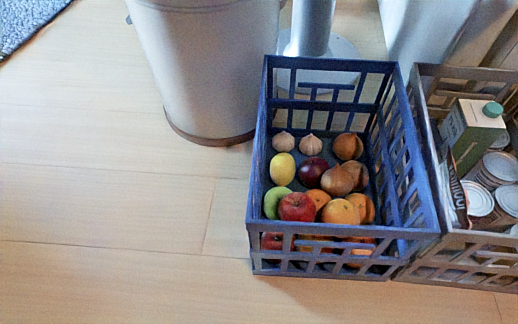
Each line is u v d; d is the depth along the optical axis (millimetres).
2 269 620
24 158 765
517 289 589
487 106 573
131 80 923
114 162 764
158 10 515
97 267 626
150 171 752
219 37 553
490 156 655
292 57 616
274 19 617
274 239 603
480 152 624
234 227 680
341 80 926
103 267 626
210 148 793
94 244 651
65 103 868
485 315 593
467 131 579
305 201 580
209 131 752
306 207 572
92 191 719
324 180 655
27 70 937
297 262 635
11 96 877
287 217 574
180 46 563
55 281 609
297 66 632
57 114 845
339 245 475
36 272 618
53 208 694
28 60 962
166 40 561
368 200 641
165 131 820
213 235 669
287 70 938
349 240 598
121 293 600
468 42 610
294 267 629
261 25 585
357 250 583
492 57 658
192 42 554
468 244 663
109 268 625
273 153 781
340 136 749
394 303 602
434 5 699
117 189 724
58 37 1027
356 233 435
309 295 607
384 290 614
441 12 663
